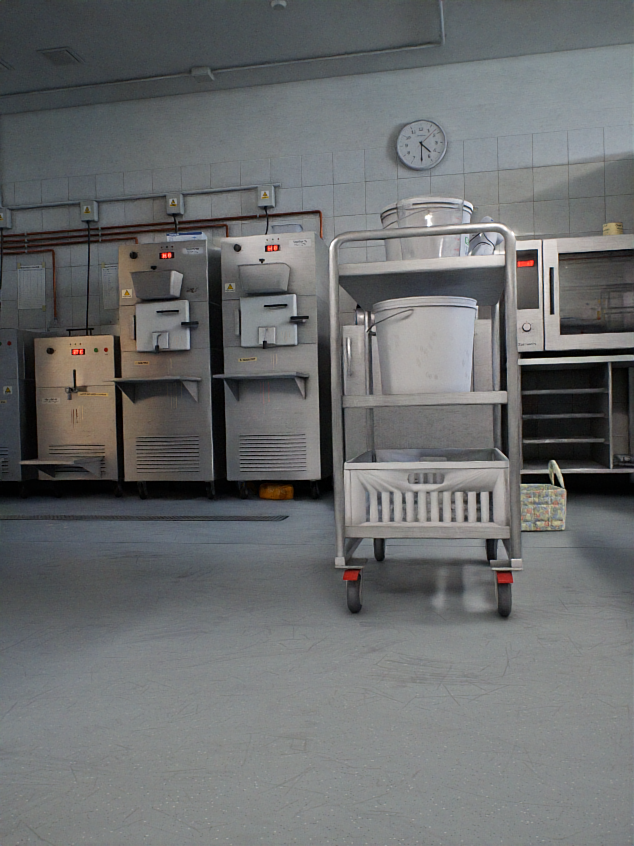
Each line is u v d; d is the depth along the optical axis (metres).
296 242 4.141
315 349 4.135
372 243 4.742
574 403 4.527
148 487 5.079
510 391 1.749
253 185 4.864
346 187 4.766
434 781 1.019
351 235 1.806
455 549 2.671
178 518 3.607
